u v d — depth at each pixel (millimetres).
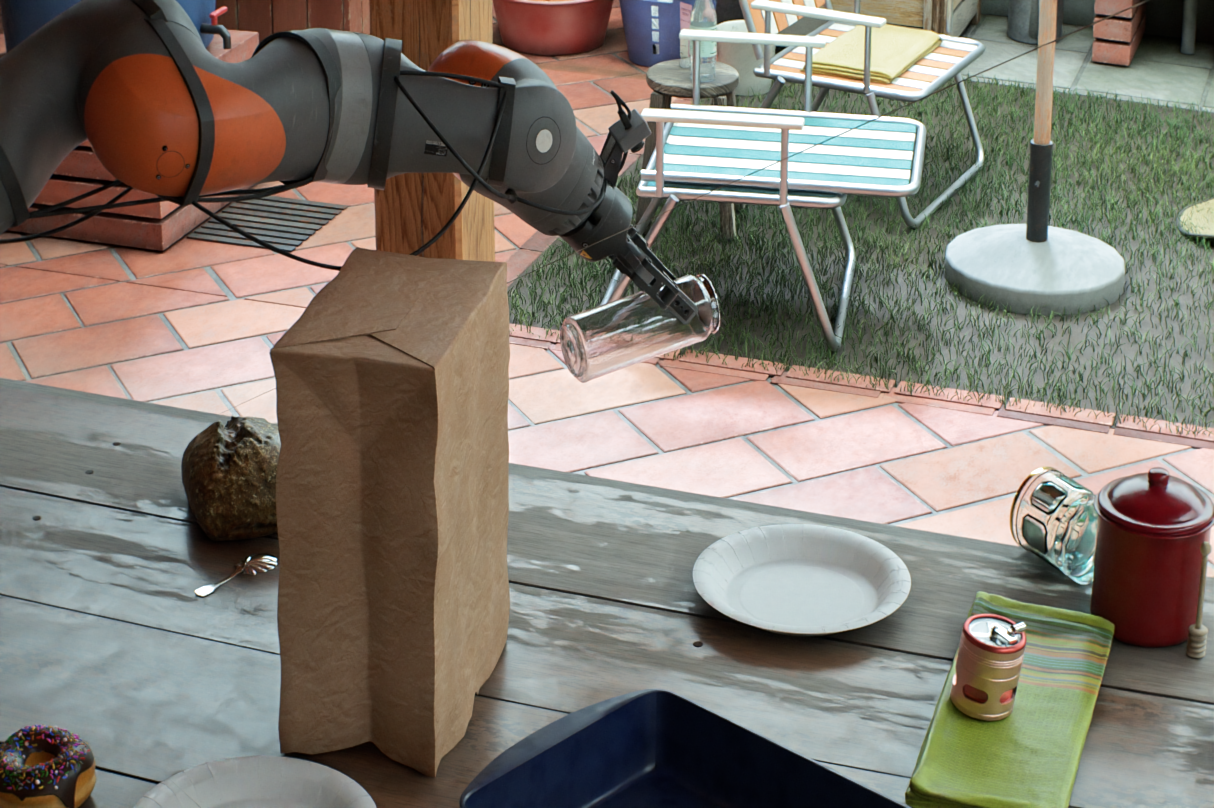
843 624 2429
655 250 5875
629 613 2501
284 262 5802
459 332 2154
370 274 2274
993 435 4940
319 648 2210
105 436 2878
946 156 6526
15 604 2505
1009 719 2286
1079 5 7731
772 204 5219
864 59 5871
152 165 2243
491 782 2077
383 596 2182
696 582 2508
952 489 4716
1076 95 7058
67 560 2597
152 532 2657
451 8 3629
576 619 2490
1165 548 2386
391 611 2183
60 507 2710
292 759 2203
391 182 3758
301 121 2331
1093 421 4986
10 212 2268
